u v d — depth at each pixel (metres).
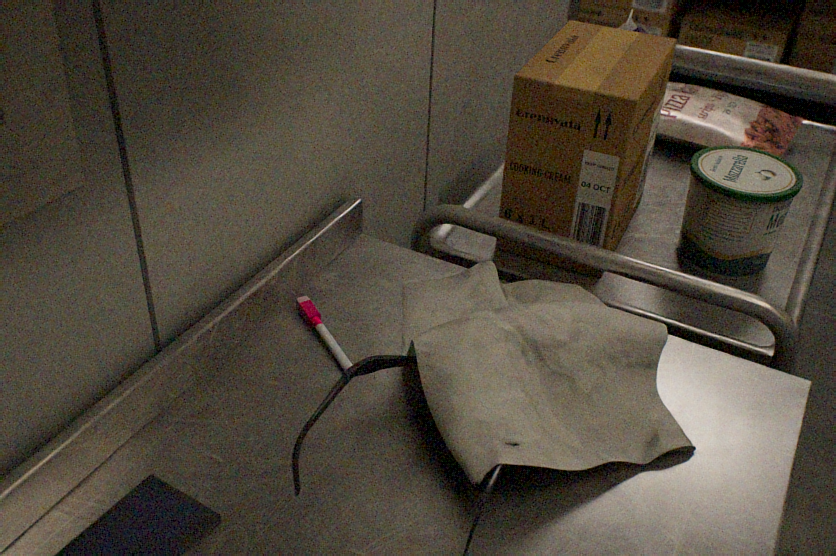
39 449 0.702
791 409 0.832
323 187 0.987
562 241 0.997
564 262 1.098
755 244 1.064
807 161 1.382
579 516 0.715
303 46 0.864
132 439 0.767
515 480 0.744
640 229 1.191
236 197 0.839
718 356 0.893
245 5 0.763
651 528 0.708
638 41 1.100
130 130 0.683
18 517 0.670
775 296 1.071
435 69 1.162
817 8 3.252
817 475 1.926
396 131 1.113
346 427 0.788
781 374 0.873
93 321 0.712
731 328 1.014
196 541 0.671
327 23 0.890
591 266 0.991
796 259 1.143
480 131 1.390
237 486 0.727
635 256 1.134
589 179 1.022
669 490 0.742
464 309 0.917
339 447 0.768
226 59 0.762
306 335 0.895
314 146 0.941
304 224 0.974
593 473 0.754
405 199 1.205
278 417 0.796
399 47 1.049
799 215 1.239
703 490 0.743
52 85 0.599
